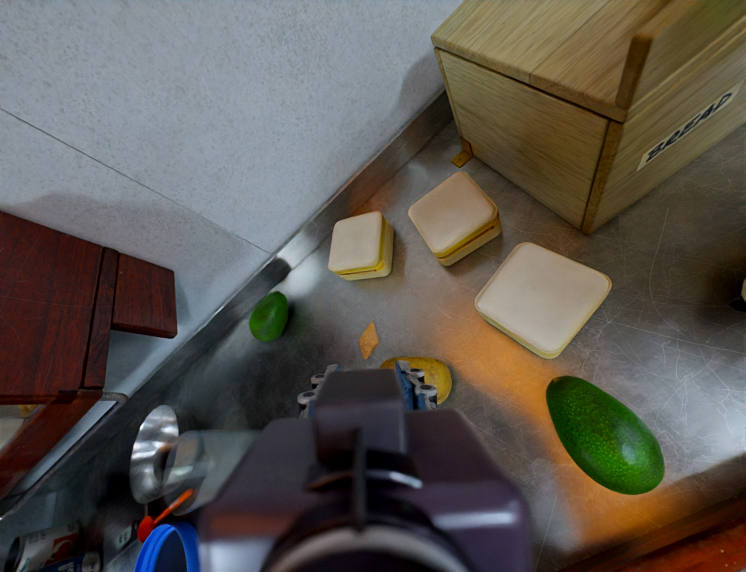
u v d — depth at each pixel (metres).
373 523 0.066
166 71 0.311
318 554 0.061
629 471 0.217
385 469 0.080
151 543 0.536
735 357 0.249
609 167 0.237
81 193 0.358
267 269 0.572
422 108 0.470
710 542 0.204
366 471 0.079
